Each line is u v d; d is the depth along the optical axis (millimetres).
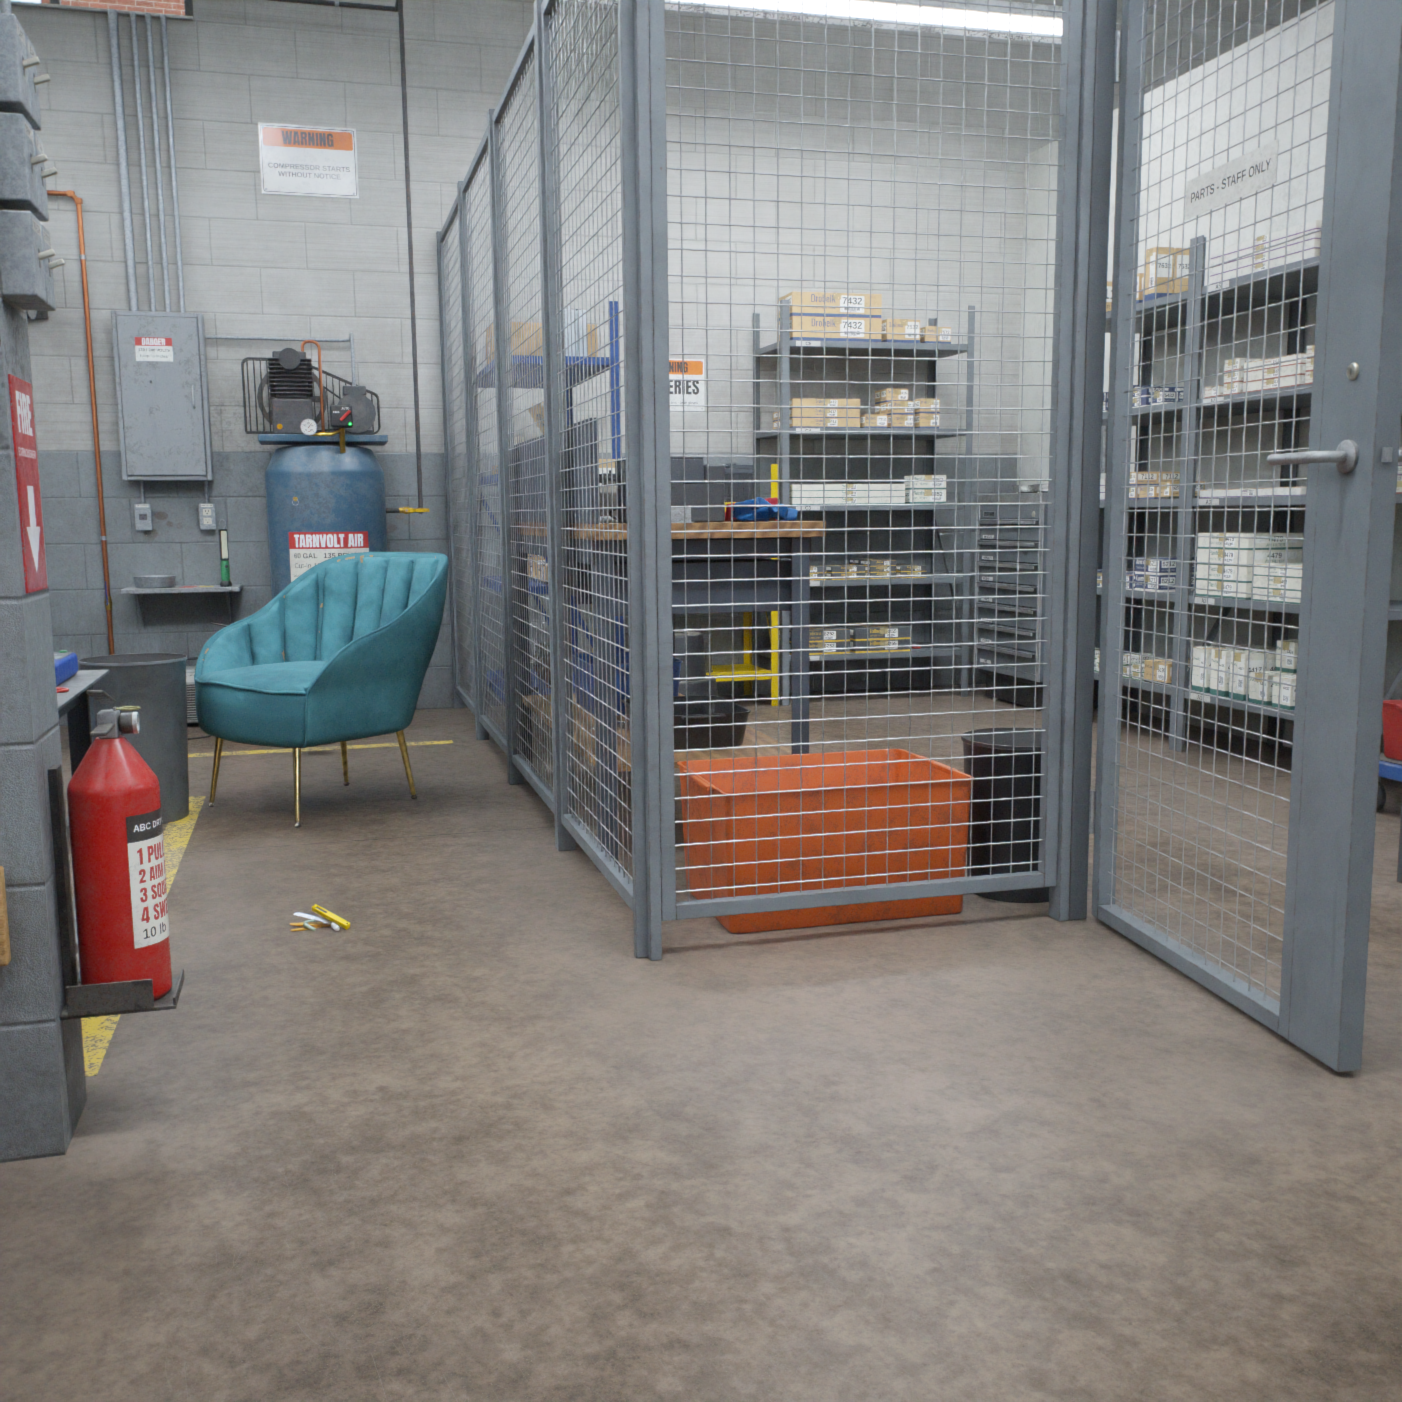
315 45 6124
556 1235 1781
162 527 6221
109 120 5949
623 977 2766
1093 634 3038
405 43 6221
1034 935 3015
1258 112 5355
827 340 6474
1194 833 3948
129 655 4357
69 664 2624
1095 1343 1542
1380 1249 1733
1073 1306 1613
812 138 6771
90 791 2005
